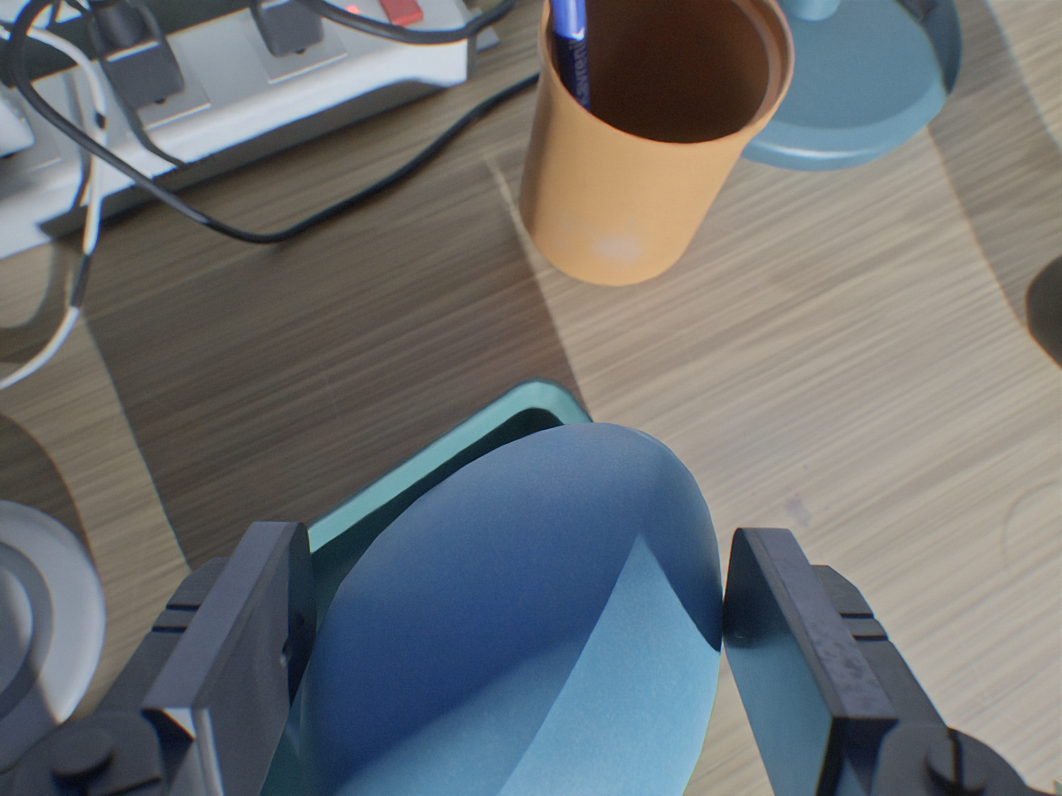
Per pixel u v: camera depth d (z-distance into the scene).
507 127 0.345
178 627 0.093
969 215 0.350
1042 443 0.317
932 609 0.293
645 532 0.103
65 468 0.284
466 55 0.332
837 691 0.078
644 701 0.094
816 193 0.347
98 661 0.265
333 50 0.309
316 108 0.316
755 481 0.303
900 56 0.348
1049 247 0.348
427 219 0.328
